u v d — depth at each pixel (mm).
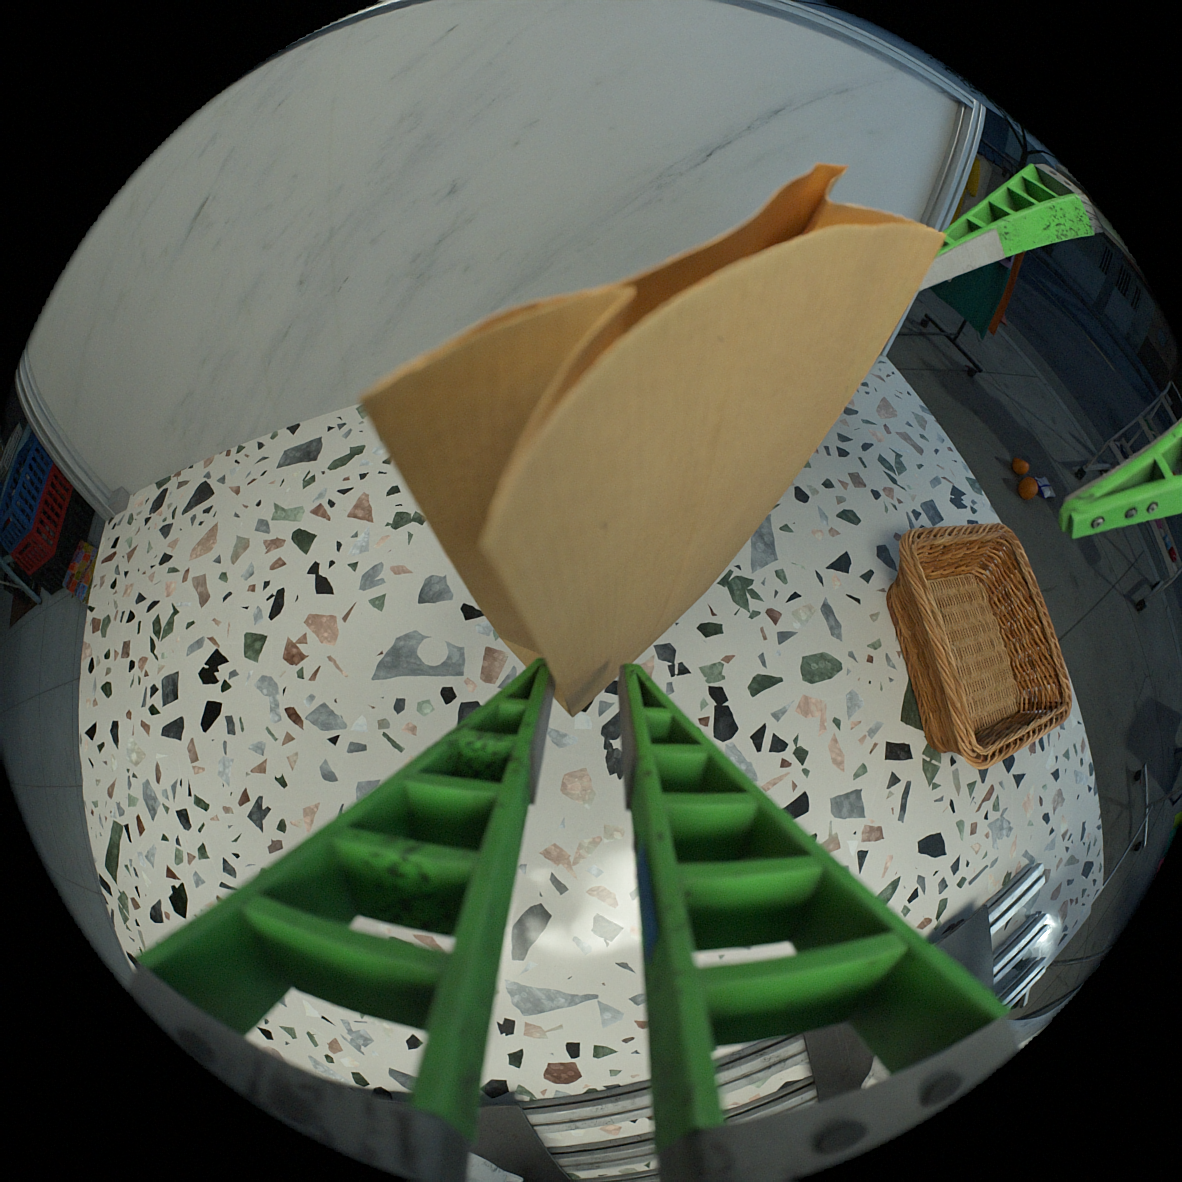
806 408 94
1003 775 515
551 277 645
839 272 57
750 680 572
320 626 569
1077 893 400
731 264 63
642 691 116
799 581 634
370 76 267
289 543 619
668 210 574
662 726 98
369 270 535
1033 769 516
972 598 624
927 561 596
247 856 428
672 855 54
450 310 646
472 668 561
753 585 627
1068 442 2033
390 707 533
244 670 533
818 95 379
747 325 54
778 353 66
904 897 448
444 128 380
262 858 431
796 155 491
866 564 653
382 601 590
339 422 722
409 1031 357
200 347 502
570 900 453
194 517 632
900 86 317
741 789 70
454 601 596
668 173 514
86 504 1358
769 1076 316
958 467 768
